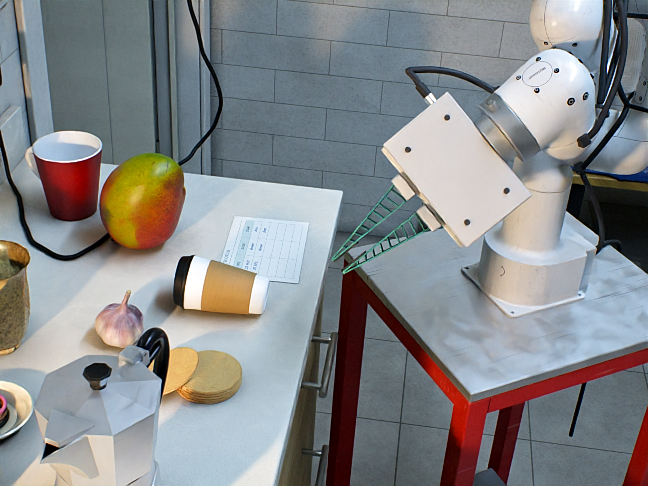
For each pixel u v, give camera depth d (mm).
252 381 1072
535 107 966
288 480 1306
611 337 1297
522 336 1288
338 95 2709
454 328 1294
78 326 1136
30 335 1117
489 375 1217
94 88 2600
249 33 2645
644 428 1458
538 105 965
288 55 2665
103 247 1277
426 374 2410
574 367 1254
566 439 2245
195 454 975
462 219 998
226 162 2870
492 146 992
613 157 1208
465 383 1201
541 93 965
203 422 1014
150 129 2678
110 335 1085
